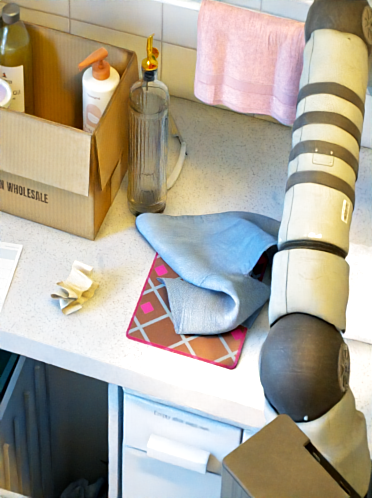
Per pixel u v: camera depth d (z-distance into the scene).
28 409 2.862
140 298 2.360
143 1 2.646
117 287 2.379
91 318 2.327
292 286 1.771
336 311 1.769
